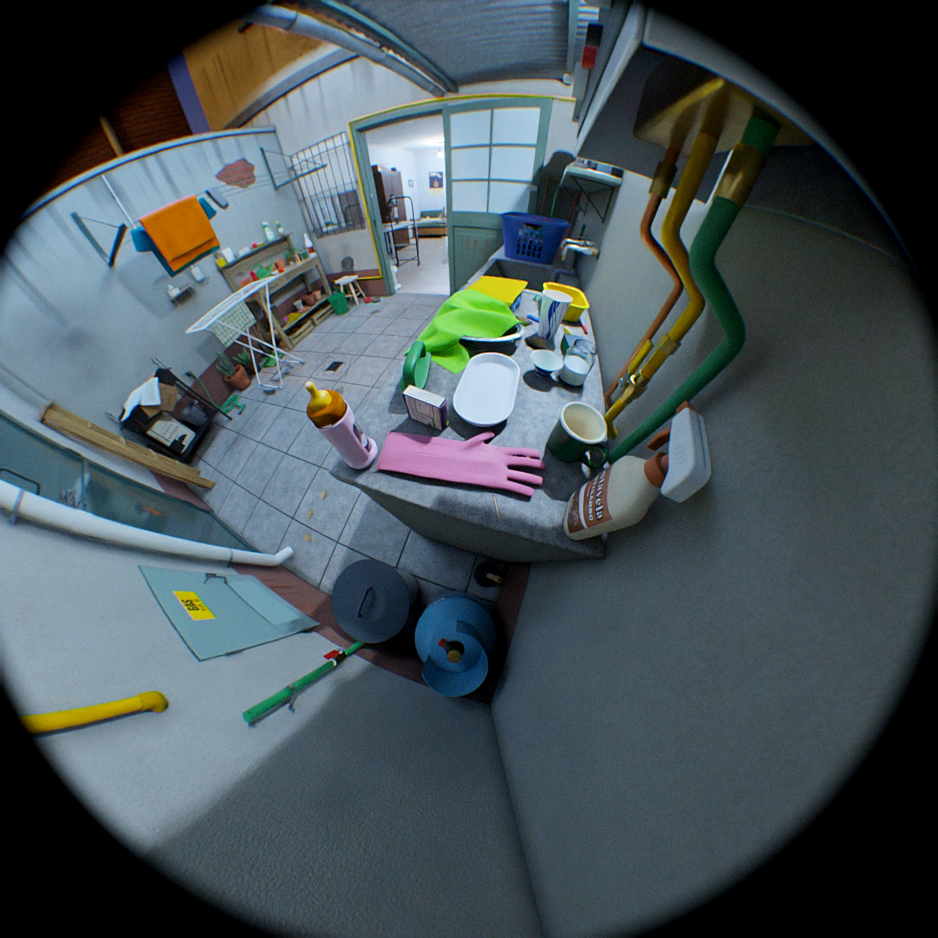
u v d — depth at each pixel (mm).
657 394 273
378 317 2277
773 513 83
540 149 722
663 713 100
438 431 430
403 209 3471
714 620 105
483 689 590
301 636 528
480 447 395
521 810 138
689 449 130
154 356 920
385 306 2421
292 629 534
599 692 189
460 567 1089
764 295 80
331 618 758
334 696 347
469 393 465
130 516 409
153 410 887
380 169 2335
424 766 230
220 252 1040
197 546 523
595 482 275
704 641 105
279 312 1822
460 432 428
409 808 136
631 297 370
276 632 471
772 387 90
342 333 2154
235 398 1757
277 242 1506
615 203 423
